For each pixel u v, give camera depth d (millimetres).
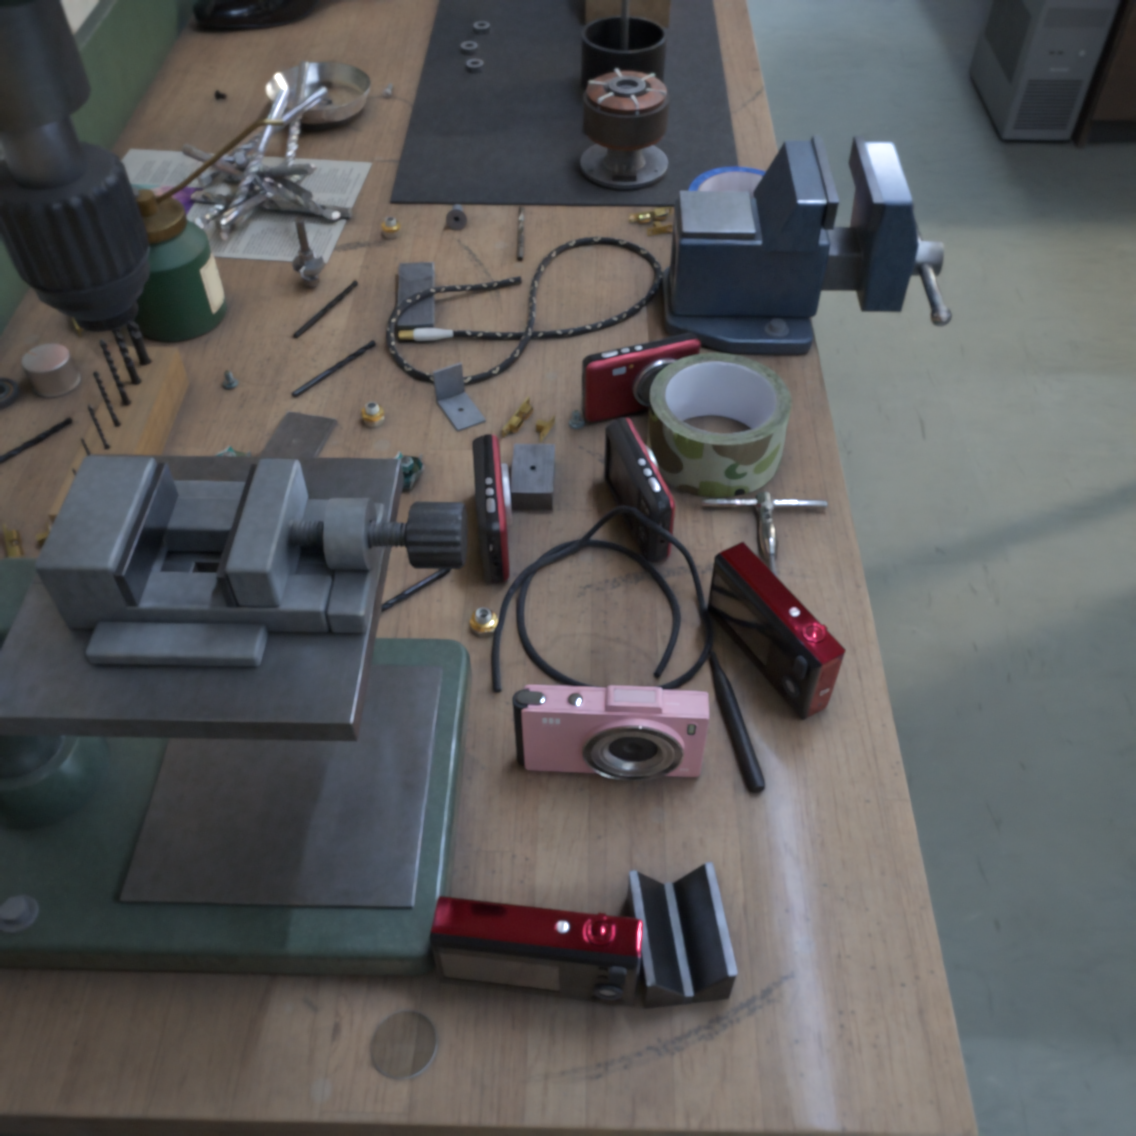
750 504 770
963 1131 510
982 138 2743
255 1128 524
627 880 593
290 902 552
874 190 814
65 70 303
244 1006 549
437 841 577
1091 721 1603
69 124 320
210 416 843
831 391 2097
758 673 683
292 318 926
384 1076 527
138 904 555
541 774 636
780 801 624
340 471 516
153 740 619
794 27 3173
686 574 737
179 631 443
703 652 687
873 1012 546
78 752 582
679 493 788
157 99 1186
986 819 1499
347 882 559
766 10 3251
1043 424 2034
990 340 2201
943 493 1915
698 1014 546
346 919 549
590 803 623
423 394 860
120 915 551
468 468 805
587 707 592
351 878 561
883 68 2999
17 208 320
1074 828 1490
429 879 563
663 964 538
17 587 487
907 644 1697
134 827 583
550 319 925
